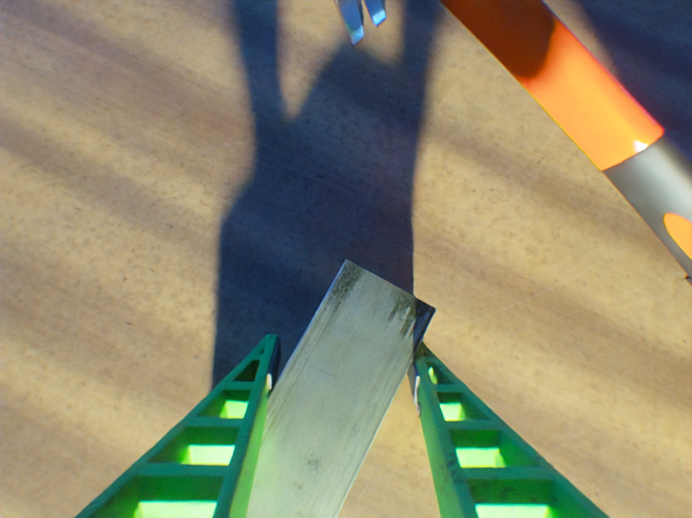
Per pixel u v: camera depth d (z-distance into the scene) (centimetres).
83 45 20.5
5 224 18.0
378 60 21.4
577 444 17.0
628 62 22.3
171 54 20.7
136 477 9.6
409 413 16.9
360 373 13.8
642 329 18.5
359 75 21.1
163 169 19.1
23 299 17.2
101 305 17.3
